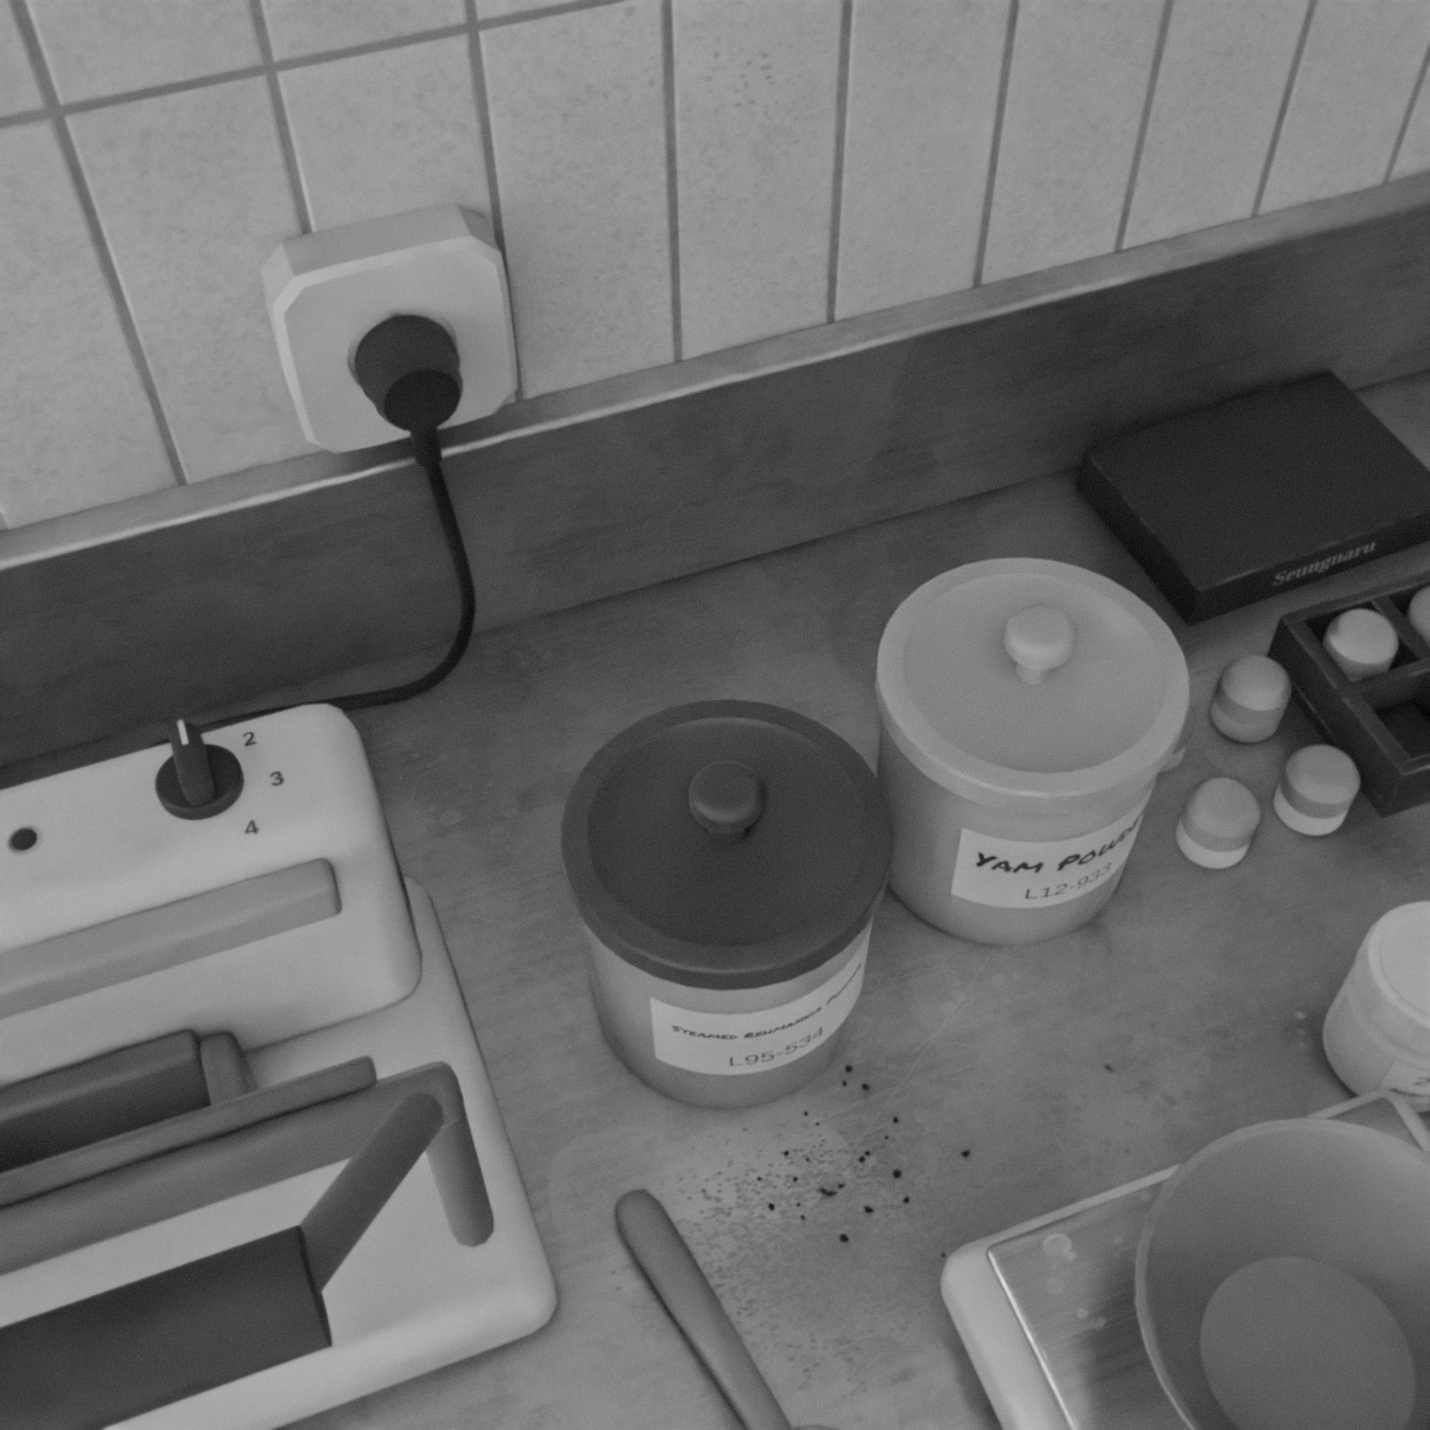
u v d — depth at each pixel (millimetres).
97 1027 555
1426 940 604
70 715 723
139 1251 564
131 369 634
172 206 592
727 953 549
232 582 700
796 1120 631
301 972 573
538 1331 585
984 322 741
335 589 723
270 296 612
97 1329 372
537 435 699
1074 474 835
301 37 564
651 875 569
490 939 679
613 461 725
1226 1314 540
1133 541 796
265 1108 458
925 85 664
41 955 509
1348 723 713
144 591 687
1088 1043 649
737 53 625
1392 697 726
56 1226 441
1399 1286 538
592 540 755
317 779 537
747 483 763
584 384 715
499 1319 555
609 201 653
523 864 700
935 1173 618
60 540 661
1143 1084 639
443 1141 483
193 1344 373
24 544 659
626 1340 583
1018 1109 633
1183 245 765
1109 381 798
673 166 652
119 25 540
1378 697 722
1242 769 726
